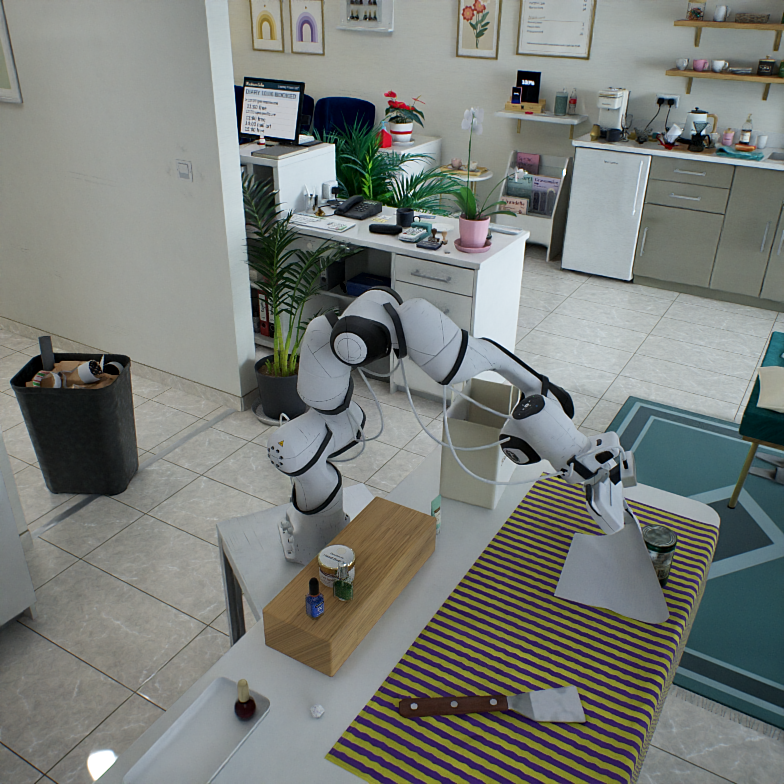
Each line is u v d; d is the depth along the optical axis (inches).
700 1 181.73
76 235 148.65
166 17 116.41
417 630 57.69
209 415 142.91
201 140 122.68
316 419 67.38
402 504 71.26
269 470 127.53
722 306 193.20
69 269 154.16
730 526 115.89
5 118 145.44
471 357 59.03
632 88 202.60
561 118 205.97
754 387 118.29
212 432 137.70
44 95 137.31
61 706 86.42
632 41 198.08
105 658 92.49
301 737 49.53
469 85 225.00
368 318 58.34
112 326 154.46
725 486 124.93
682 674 91.28
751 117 191.21
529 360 164.91
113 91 128.24
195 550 109.81
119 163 134.46
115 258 145.42
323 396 64.11
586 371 160.72
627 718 51.03
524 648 56.25
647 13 193.74
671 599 60.83
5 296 170.10
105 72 127.44
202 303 138.02
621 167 192.98
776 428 109.94
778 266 183.75
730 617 99.48
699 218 188.56
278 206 149.92
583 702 52.16
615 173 194.33
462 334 59.20
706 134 183.08
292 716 50.91
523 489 73.58
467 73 223.85
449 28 221.23
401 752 48.64
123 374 115.73
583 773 47.54
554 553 65.49
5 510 88.92
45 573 105.25
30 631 96.07
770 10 180.35
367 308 59.28
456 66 224.70
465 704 51.29
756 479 126.78
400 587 60.65
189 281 137.44
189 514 117.01
